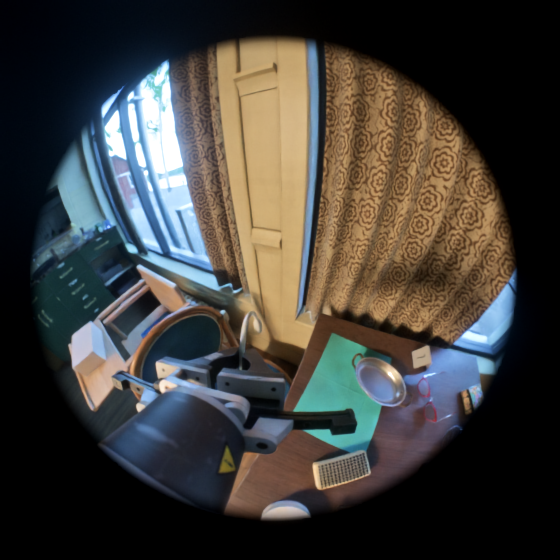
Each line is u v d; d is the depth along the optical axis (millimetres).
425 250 338
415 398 294
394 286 461
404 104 184
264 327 938
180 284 1177
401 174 289
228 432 51
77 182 875
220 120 361
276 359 1123
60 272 768
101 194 1144
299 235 455
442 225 311
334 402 333
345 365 406
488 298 268
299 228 440
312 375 393
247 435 58
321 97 274
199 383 87
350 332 488
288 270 553
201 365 96
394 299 472
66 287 839
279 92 231
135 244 1272
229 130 334
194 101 327
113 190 919
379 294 533
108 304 1284
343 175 328
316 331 501
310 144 309
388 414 283
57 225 2097
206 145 439
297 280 570
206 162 474
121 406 745
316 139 337
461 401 229
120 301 601
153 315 755
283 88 222
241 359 150
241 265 730
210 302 1093
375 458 207
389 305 496
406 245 388
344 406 321
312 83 218
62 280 796
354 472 183
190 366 93
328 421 69
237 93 258
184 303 579
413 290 449
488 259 239
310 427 70
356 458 208
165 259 1227
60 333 777
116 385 79
